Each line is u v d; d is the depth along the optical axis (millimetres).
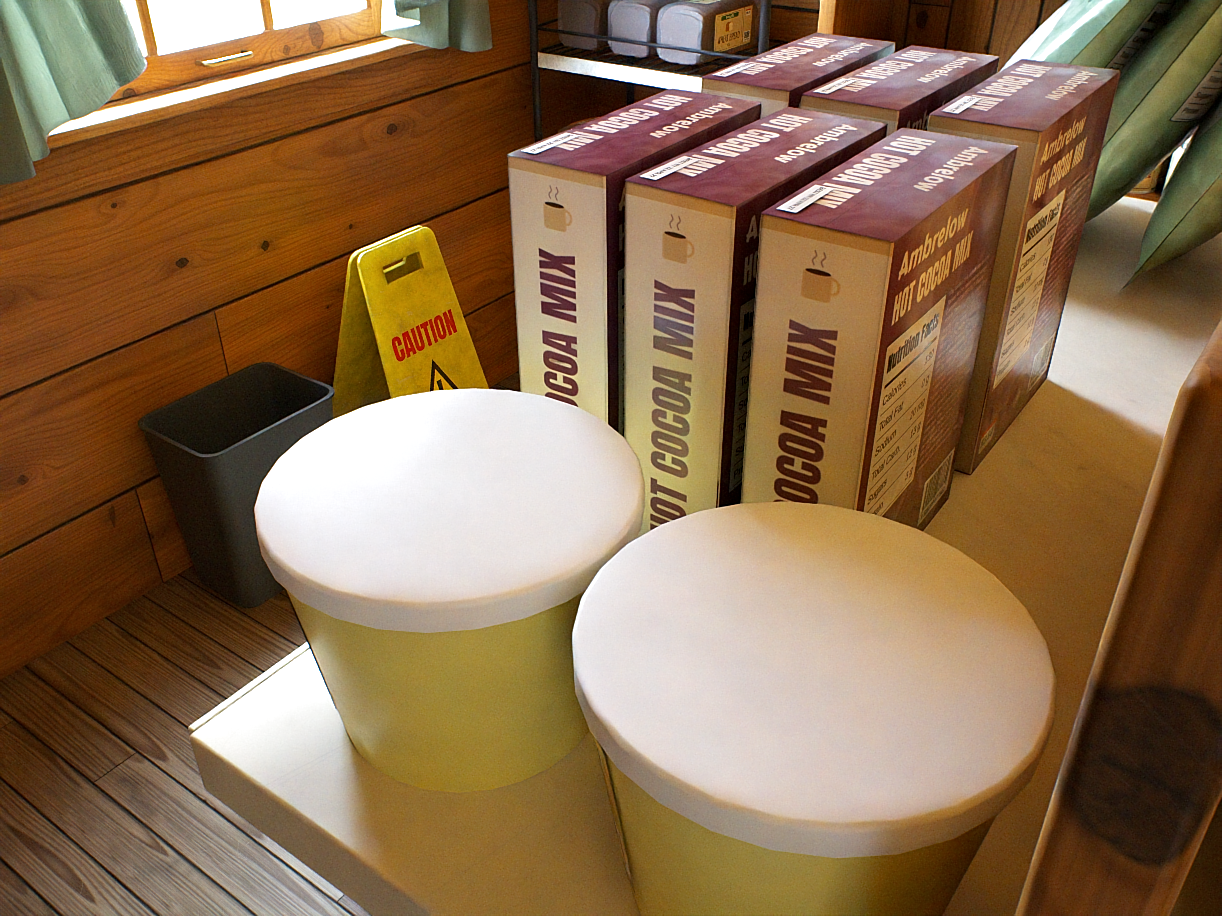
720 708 275
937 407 453
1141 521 144
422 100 2379
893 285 360
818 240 362
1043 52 693
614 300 439
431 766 367
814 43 590
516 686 345
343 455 378
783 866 261
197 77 1971
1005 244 476
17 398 1846
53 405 1903
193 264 2041
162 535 2180
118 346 1969
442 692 339
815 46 584
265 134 2080
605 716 274
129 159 1857
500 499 354
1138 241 793
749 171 408
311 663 431
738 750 263
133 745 1851
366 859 354
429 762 366
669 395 435
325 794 376
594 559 330
